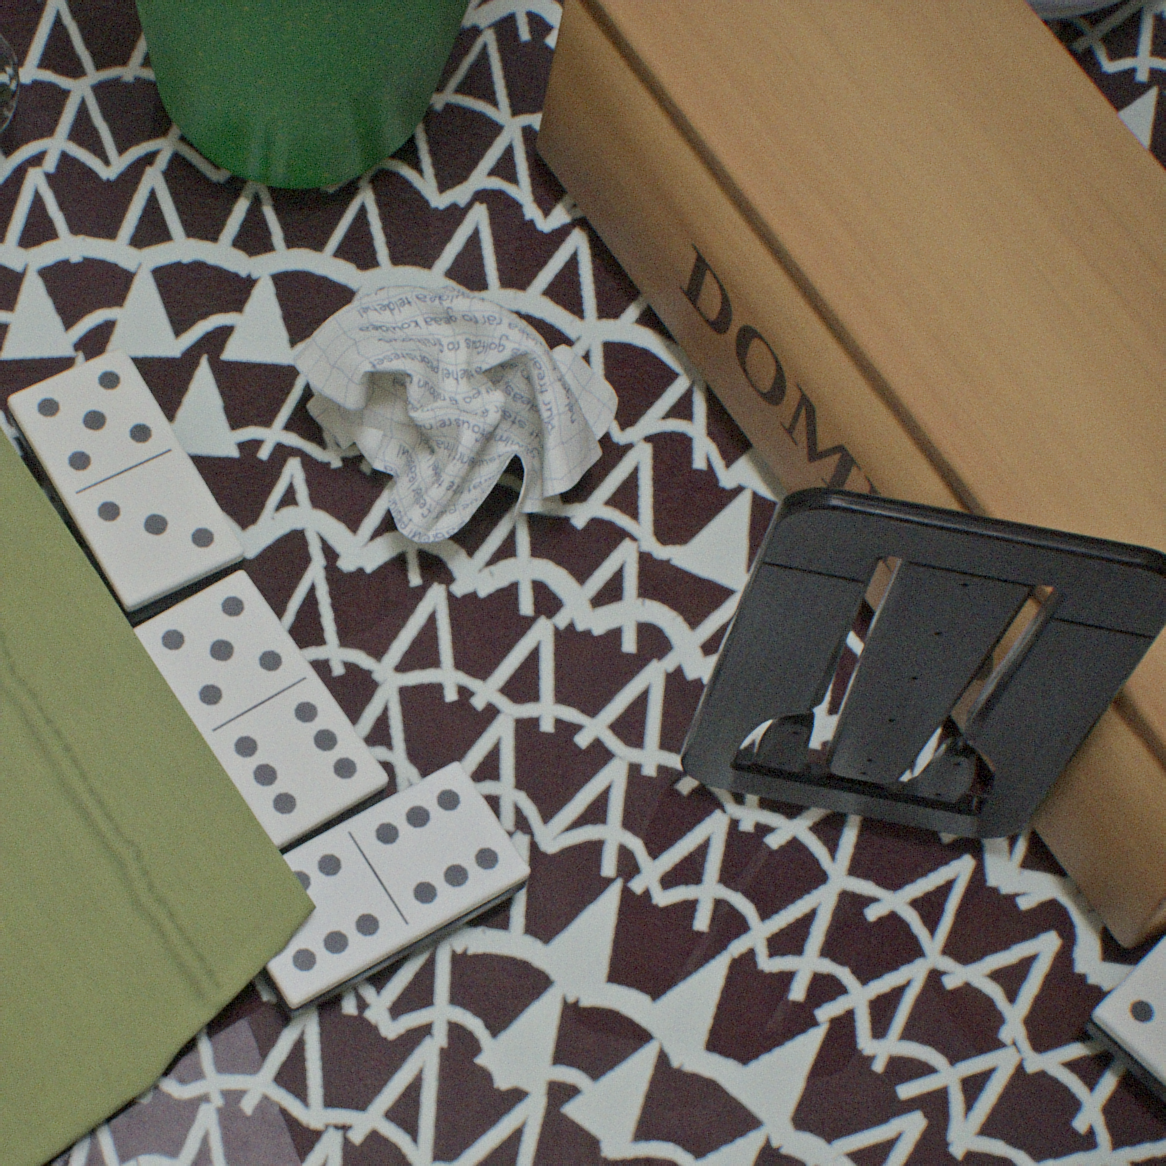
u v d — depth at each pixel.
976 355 0.448
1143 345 0.450
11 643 0.473
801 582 0.407
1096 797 0.448
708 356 0.497
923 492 0.452
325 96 0.480
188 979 0.449
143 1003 0.449
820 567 0.402
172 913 0.452
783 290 0.462
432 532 0.479
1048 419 0.444
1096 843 0.455
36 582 0.477
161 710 0.464
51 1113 0.442
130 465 0.482
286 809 0.458
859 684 0.431
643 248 0.500
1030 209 0.460
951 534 0.388
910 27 0.473
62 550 0.479
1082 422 0.444
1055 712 0.427
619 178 0.496
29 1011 0.448
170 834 0.457
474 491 0.485
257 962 0.447
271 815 0.458
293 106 0.483
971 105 0.467
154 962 0.451
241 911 0.449
